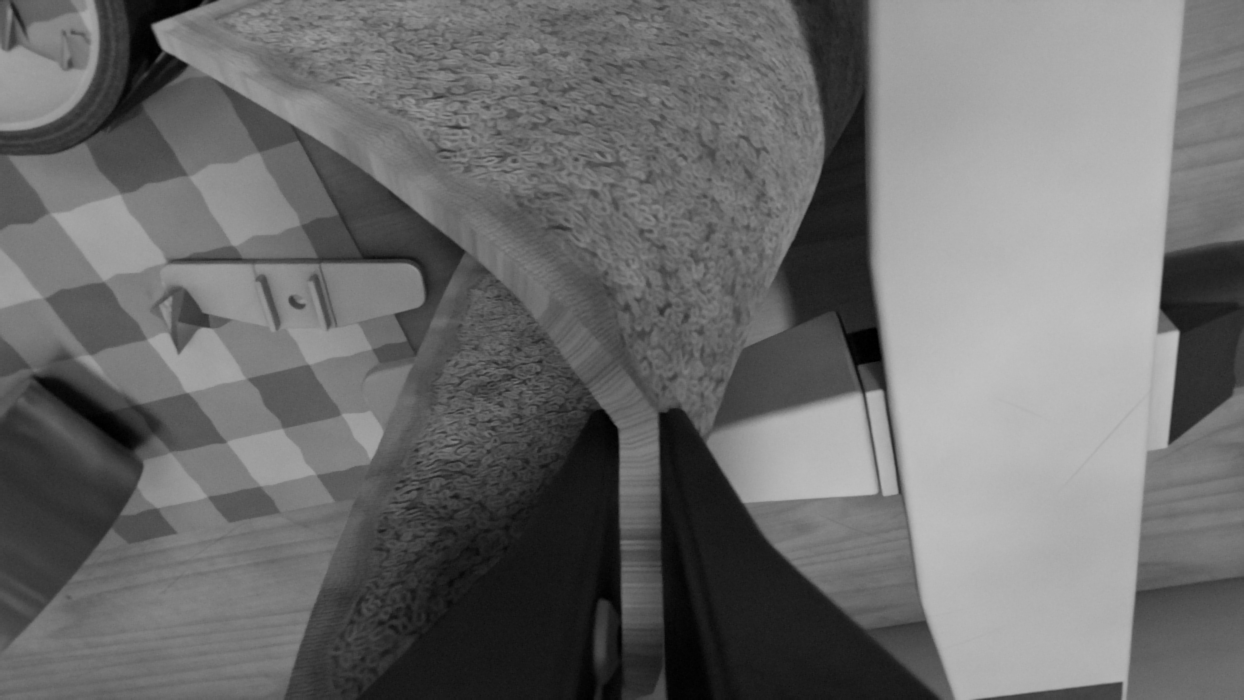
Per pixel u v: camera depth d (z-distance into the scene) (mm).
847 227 283
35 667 464
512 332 169
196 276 299
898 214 143
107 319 318
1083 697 224
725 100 126
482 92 112
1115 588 198
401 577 113
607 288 89
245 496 372
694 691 58
